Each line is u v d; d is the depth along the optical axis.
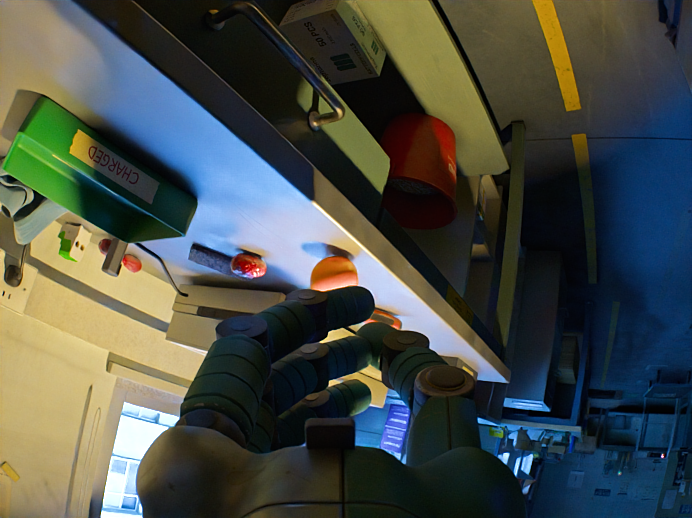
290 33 0.794
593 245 1.729
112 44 0.207
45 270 0.652
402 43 0.850
